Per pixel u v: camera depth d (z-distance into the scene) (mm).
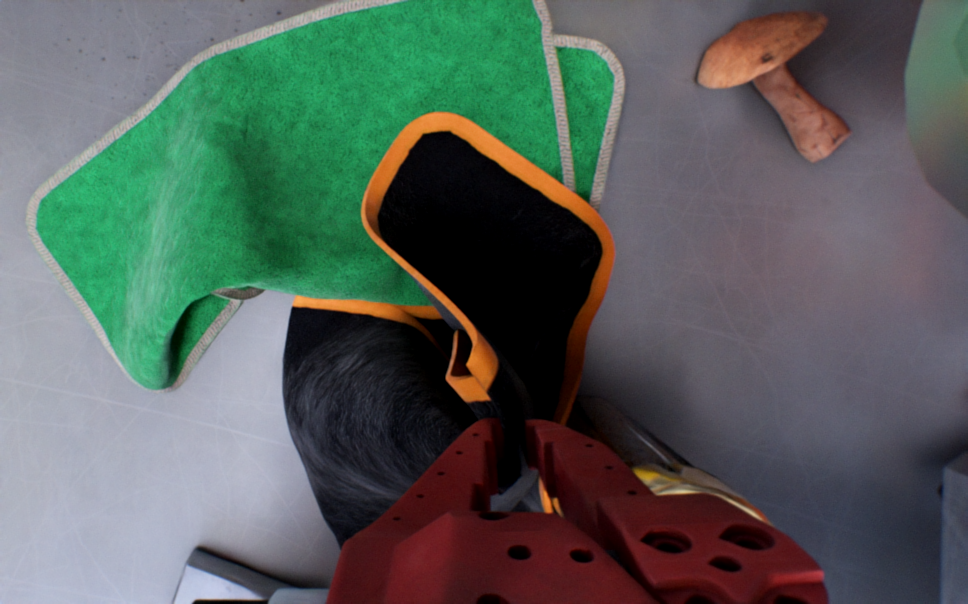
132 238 304
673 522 105
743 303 290
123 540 322
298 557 315
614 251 279
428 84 289
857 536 294
